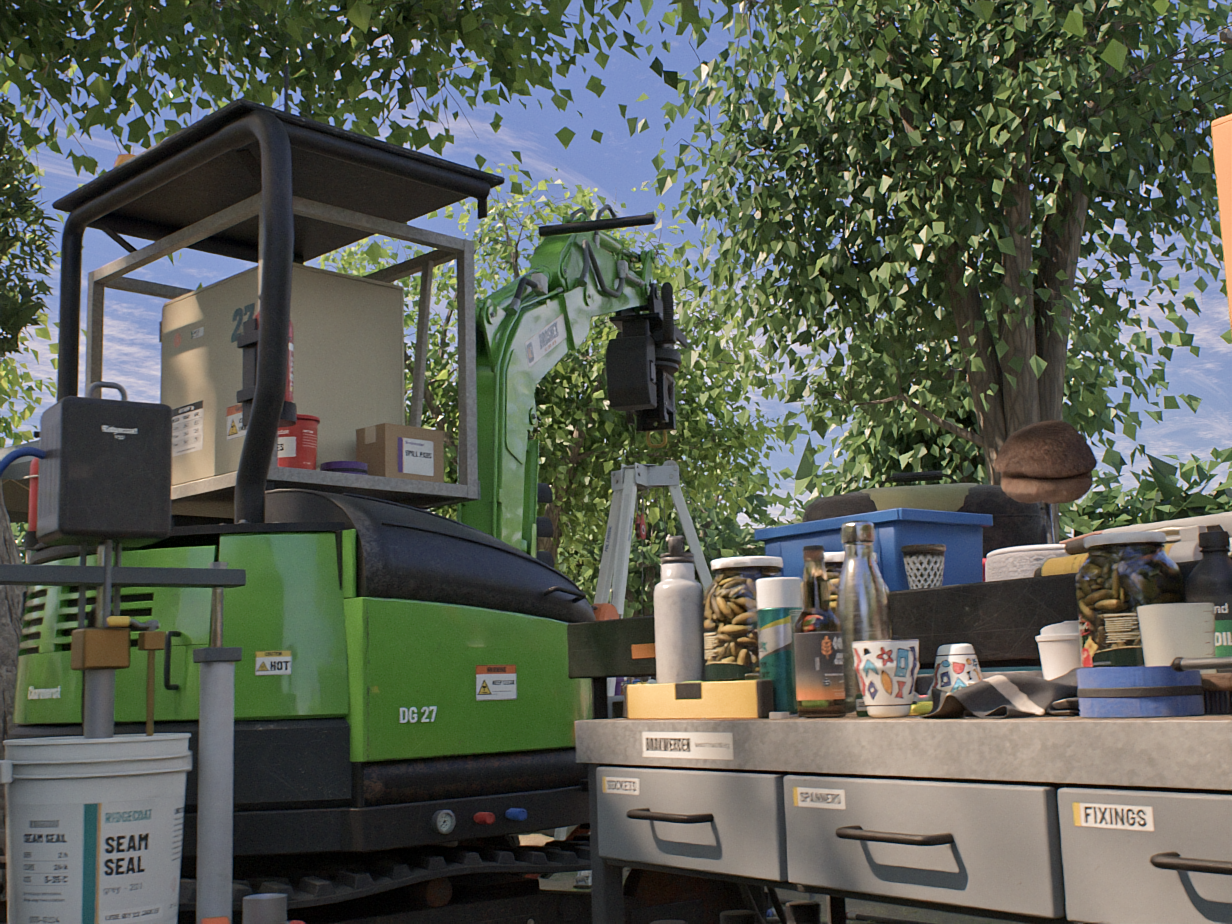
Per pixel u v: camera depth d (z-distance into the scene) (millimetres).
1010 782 1990
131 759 2369
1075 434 2743
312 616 3338
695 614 2141
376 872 3400
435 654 3443
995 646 2250
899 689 1726
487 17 13548
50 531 2470
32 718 3526
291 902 3147
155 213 4394
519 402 5122
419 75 14436
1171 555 2186
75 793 2335
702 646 2144
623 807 2057
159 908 2397
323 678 3313
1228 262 1996
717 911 4034
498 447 4938
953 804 1558
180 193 4228
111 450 2487
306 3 11649
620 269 6699
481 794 3507
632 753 2056
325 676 3315
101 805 2343
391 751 3320
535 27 12997
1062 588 2153
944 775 1578
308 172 4092
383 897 3767
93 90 11943
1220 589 1839
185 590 3355
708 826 1898
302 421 3982
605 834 2089
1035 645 2187
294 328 4207
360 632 3307
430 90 15782
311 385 4223
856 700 1845
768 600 1969
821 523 2764
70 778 2338
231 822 2579
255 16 15097
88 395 2558
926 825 1588
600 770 2110
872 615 1938
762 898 3998
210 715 2581
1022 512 3076
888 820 1635
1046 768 1468
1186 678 1442
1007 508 3074
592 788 2156
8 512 10336
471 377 4337
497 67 12819
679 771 1959
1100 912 1399
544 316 5505
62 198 4278
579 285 5924
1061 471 2703
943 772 1579
